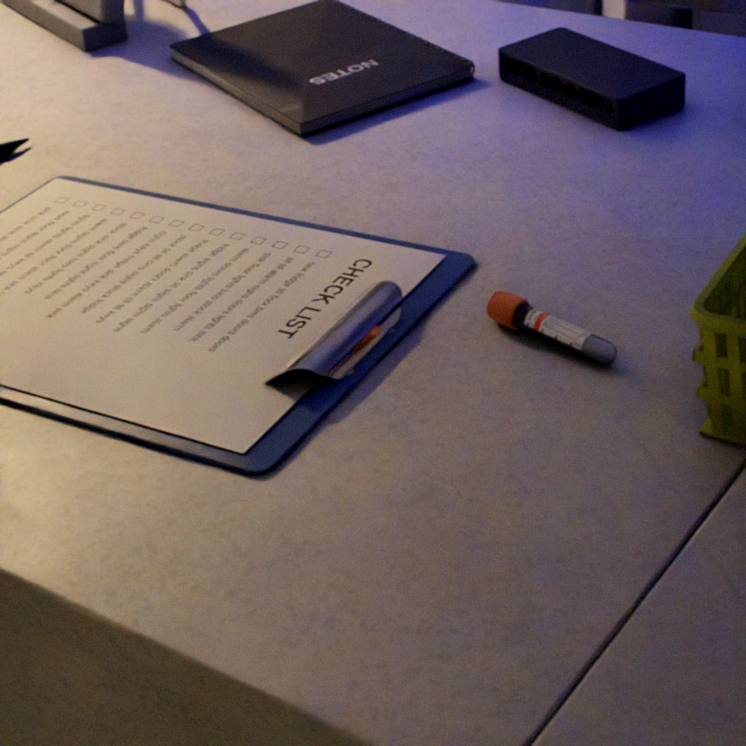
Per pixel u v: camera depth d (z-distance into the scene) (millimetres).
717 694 564
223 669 598
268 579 642
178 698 626
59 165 1025
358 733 563
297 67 1108
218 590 639
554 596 618
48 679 735
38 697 752
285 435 726
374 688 582
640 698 566
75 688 723
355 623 614
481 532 656
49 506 699
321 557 651
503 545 648
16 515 696
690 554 632
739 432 690
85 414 757
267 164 998
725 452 690
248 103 1083
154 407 754
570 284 831
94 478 715
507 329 796
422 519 668
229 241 899
